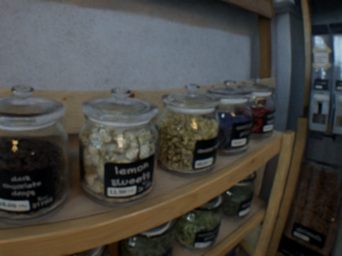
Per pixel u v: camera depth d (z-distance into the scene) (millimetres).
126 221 181
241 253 396
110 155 215
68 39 484
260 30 816
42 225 149
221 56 761
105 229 167
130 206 202
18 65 419
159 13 624
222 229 334
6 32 410
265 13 773
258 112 434
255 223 341
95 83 509
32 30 442
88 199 209
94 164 225
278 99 1006
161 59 615
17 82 414
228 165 300
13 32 419
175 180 266
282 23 1035
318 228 425
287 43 995
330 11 1173
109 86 527
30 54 436
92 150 224
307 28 817
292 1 846
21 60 424
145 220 193
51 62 459
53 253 136
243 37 857
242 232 313
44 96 333
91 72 507
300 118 617
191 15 692
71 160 312
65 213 176
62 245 142
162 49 619
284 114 949
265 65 776
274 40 1050
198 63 693
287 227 515
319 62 569
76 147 370
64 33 480
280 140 389
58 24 474
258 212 369
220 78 751
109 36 538
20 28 427
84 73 497
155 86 597
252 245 389
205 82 706
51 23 466
